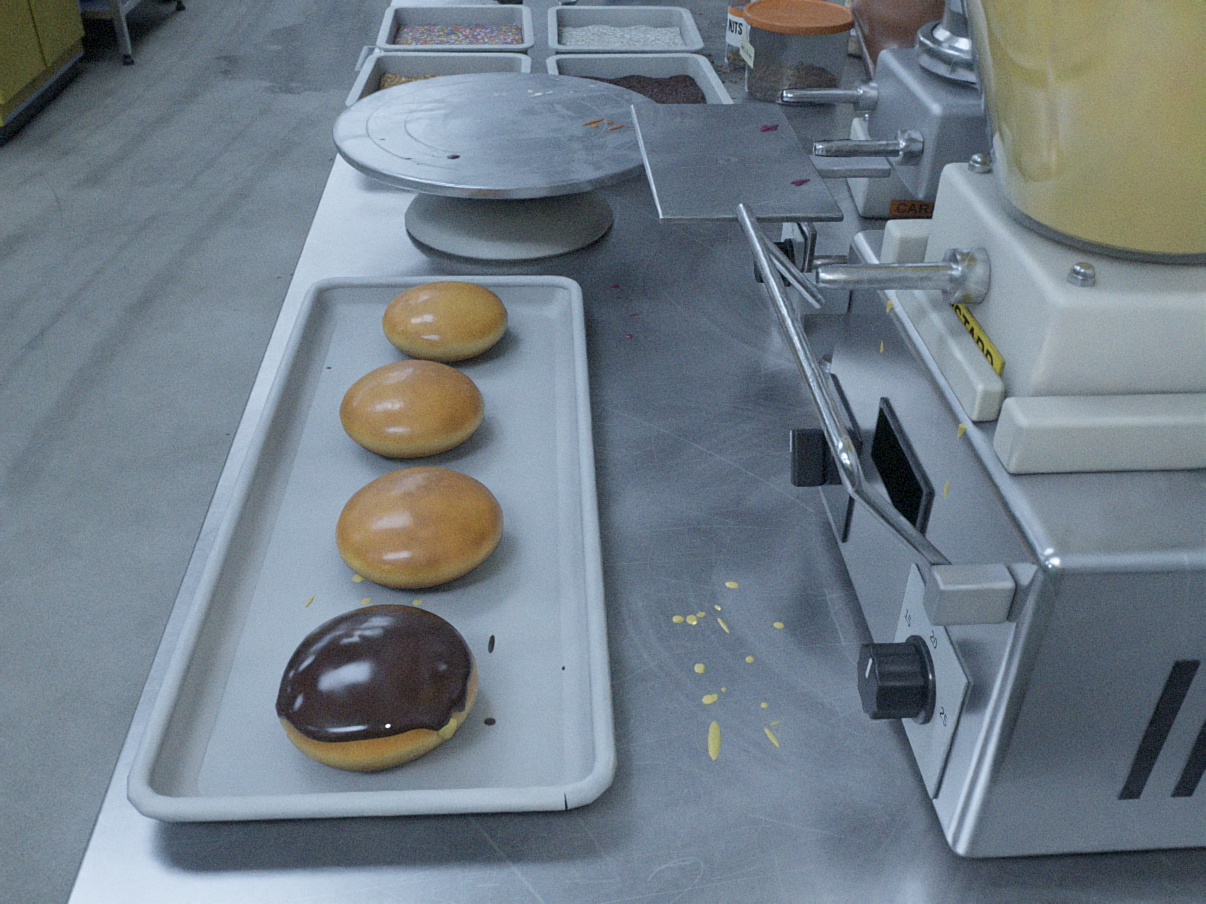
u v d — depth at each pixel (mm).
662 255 896
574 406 683
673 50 1228
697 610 560
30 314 2661
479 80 987
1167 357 376
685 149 725
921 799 469
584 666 511
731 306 827
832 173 721
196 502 2084
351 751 448
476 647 532
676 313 816
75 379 2427
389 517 550
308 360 735
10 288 2767
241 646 530
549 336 779
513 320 797
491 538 560
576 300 777
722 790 471
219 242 3006
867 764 483
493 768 474
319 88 4093
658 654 535
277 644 531
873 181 943
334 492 629
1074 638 360
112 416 2313
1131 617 356
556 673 519
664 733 495
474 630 541
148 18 4830
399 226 932
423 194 946
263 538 593
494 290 805
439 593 562
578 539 585
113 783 468
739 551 598
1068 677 371
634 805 464
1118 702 380
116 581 1903
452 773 472
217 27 4735
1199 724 389
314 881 432
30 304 2701
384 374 659
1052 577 346
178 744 472
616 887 433
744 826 456
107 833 448
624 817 459
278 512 613
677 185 674
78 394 2379
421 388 644
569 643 533
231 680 512
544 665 523
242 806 431
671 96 1155
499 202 902
